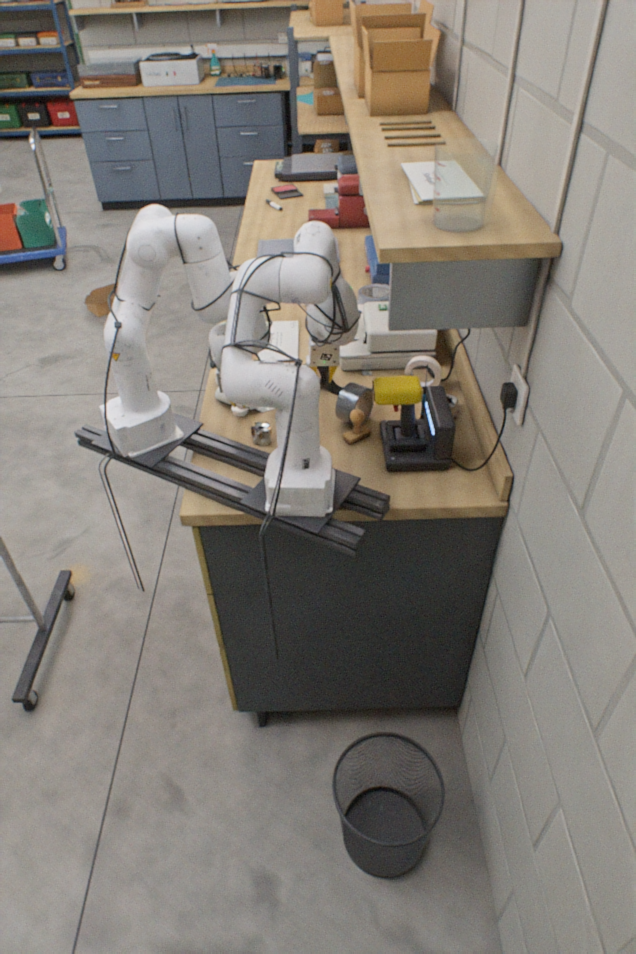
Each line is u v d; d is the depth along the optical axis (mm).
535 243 966
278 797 1734
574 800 997
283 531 1342
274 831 1669
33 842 1667
